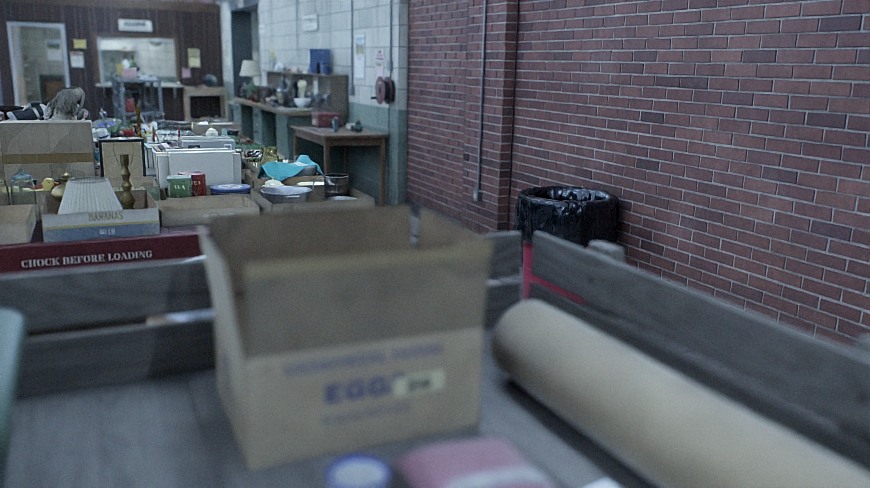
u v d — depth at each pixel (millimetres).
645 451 1166
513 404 1513
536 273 1932
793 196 3447
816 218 3352
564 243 1815
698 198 3983
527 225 4435
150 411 1444
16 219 3045
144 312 1559
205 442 1340
